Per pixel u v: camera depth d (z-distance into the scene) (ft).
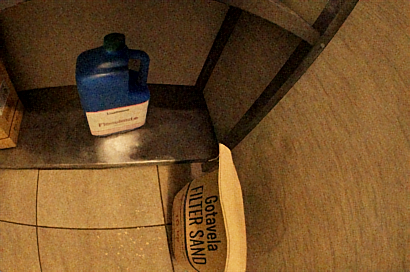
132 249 1.575
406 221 0.223
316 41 0.642
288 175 1.073
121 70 1.108
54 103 1.675
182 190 1.594
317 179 0.837
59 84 1.807
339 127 0.688
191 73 2.160
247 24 1.326
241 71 1.530
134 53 1.181
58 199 1.580
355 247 0.490
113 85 1.156
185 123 1.991
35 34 1.111
